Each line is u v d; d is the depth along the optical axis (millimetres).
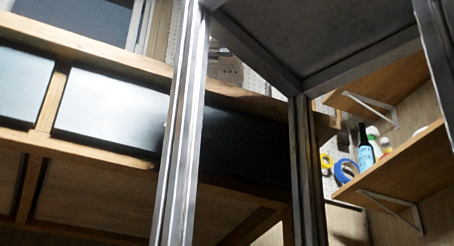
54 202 1146
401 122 1805
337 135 1923
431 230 1542
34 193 1158
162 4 1993
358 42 966
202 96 753
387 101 1835
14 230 1302
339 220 1779
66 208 1172
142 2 2002
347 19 918
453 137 399
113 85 974
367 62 958
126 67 980
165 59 1808
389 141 1840
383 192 1570
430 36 461
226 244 1360
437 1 485
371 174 1478
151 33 1881
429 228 1552
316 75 1039
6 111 853
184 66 765
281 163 1050
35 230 1258
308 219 875
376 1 882
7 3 1722
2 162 997
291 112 1036
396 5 889
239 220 1201
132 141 923
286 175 1038
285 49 988
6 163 1000
